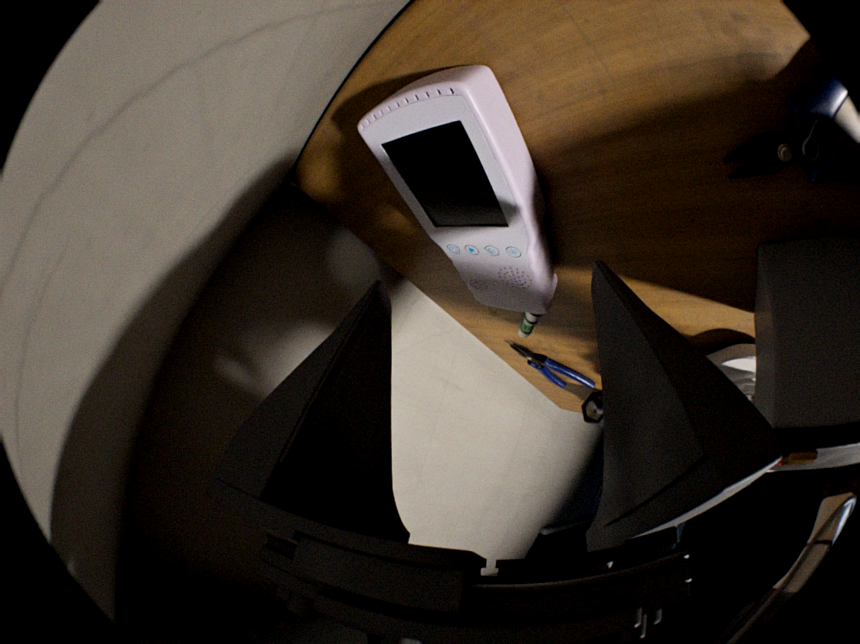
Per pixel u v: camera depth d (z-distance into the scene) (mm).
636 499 51
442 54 81
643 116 68
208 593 102
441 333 367
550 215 136
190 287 140
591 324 207
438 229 146
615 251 133
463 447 395
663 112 62
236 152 77
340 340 75
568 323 223
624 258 134
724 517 1232
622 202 106
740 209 67
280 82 61
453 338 381
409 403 334
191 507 155
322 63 72
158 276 76
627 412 64
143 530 102
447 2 59
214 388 195
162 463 146
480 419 418
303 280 255
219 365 200
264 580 182
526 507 533
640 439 55
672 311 144
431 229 148
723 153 57
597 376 294
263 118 74
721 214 76
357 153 154
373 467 81
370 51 88
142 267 57
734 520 1107
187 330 181
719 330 129
